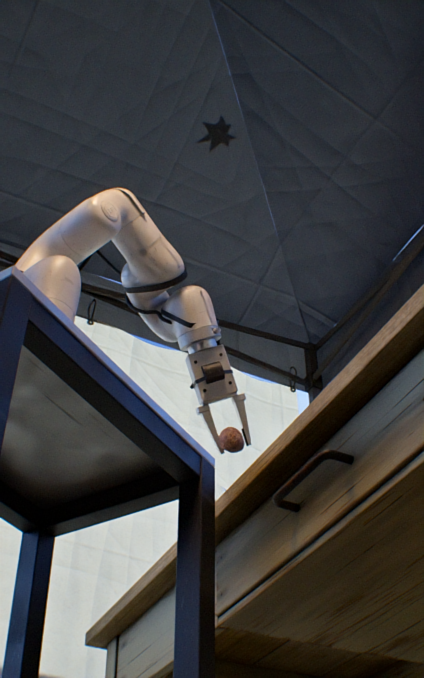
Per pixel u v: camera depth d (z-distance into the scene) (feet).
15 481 3.860
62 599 6.348
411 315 2.875
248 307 9.183
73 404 3.421
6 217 8.215
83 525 3.935
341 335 9.114
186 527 3.488
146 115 8.018
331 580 3.421
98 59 7.693
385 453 2.964
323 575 3.385
